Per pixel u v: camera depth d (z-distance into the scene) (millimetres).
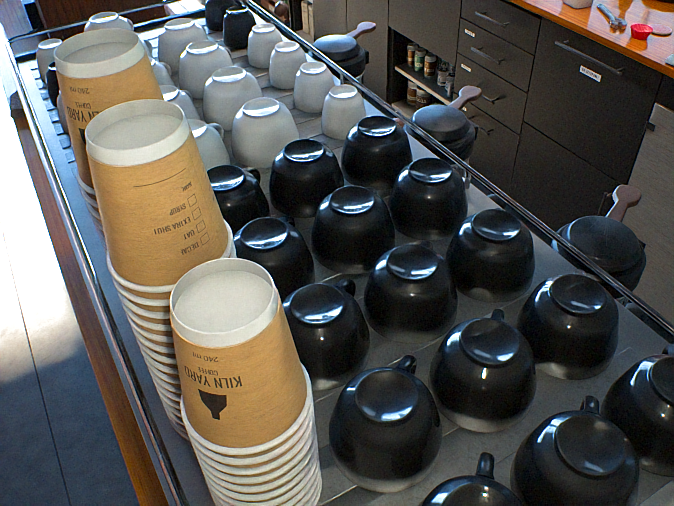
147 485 923
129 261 354
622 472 392
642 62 1831
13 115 1767
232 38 1007
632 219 2115
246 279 334
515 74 2367
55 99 879
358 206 600
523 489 422
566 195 2363
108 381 1069
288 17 4187
